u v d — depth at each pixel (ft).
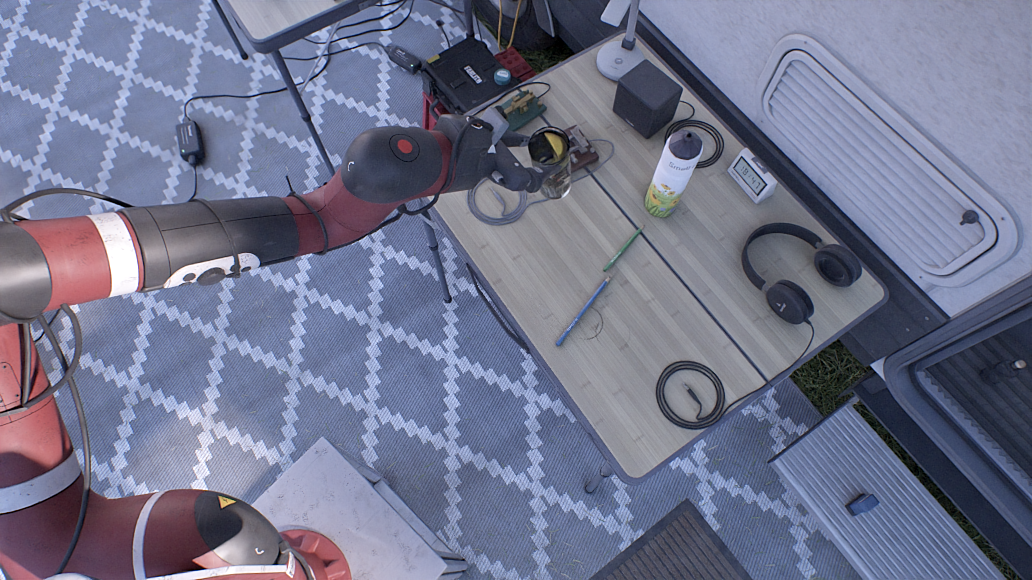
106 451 5.675
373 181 2.441
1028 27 2.642
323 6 4.767
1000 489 4.259
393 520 3.739
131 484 5.559
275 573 2.302
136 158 6.909
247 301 6.253
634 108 4.146
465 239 3.990
